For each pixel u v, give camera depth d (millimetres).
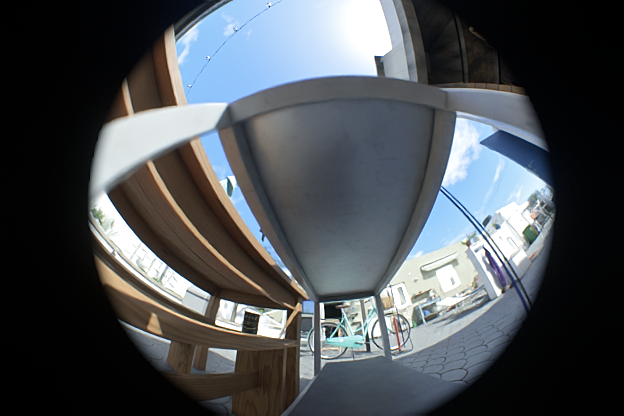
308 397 97
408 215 338
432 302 3342
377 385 118
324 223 346
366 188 284
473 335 357
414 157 236
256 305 687
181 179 192
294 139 219
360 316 4225
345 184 278
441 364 279
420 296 4078
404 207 320
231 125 163
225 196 290
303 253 431
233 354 809
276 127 204
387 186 281
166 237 391
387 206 316
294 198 297
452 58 403
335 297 771
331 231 365
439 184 234
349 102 180
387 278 539
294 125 204
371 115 192
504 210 3405
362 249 426
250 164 226
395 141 219
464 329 601
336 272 529
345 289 689
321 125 206
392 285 4959
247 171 215
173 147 80
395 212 329
